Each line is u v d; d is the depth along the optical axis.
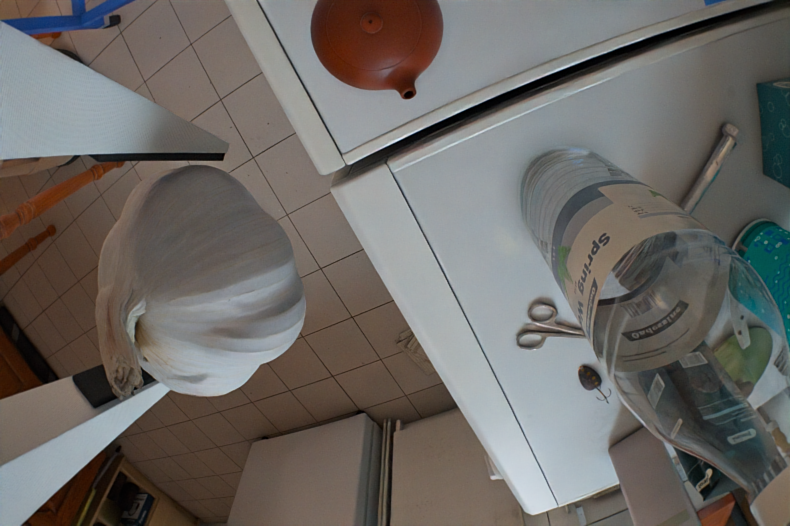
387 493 1.314
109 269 0.069
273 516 1.256
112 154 0.059
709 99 0.306
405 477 1.347
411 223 0.366
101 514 1.769
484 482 1.191
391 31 0.241
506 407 0.461
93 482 1.643
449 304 0.400
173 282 0.065
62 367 1.636
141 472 1.992
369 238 0.373
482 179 0.348
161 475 1.977
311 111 0.326
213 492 2.001
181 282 0.065
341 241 1.310
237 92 1.111
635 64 0.298
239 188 0.081
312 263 1.344
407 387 1.567
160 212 0.068
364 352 1.495
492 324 0.410
